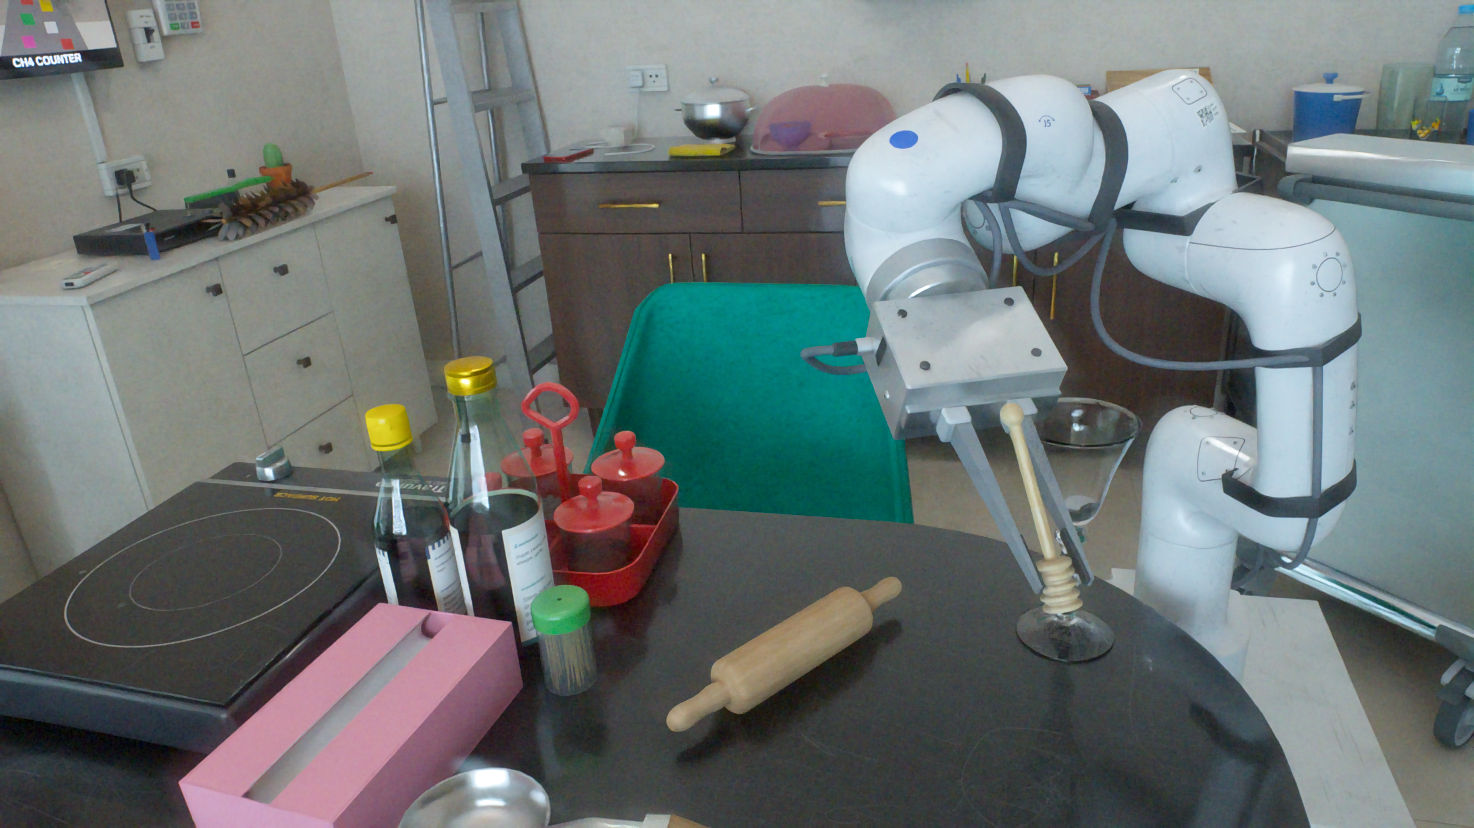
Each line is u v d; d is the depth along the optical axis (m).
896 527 0.943
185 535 0.889
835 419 1.363
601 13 2.878
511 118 3.070
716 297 1.377
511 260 3.262
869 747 0.674
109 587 0.811
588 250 2.698
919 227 0.619
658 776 0.661
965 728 0.685
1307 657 0.953
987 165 0.607
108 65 2.231
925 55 2.706
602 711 0.726
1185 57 2.554
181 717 0.673
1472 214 1.366
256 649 0.719
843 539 0.928
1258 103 2.552
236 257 2.174
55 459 1.996
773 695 0.729
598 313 2.765
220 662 0.707
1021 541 0.514
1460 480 1.521
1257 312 0.659
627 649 0.792
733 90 2.727
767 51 2.804
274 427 2.308
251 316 2.225
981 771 0.647
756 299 1.361
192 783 0.596
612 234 2.662
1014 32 2.631
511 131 3.087
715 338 1.388
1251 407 2.573
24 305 1.854
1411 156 1.471
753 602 0.841
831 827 0.612
